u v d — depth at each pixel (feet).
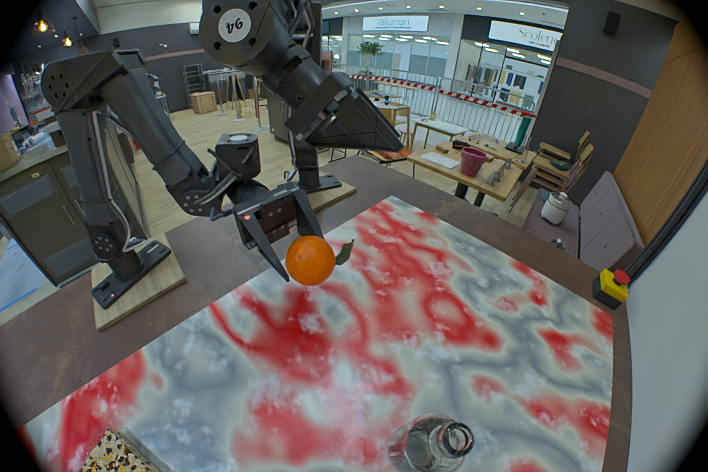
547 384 0.983
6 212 2.254
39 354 0.752
